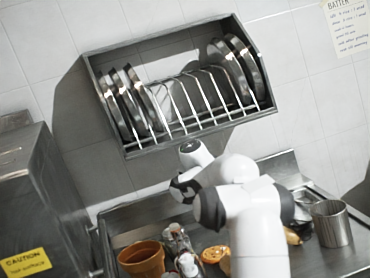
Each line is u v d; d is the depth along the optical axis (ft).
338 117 6.425
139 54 5.628
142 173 6.006
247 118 5.067
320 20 6.021
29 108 5.502
